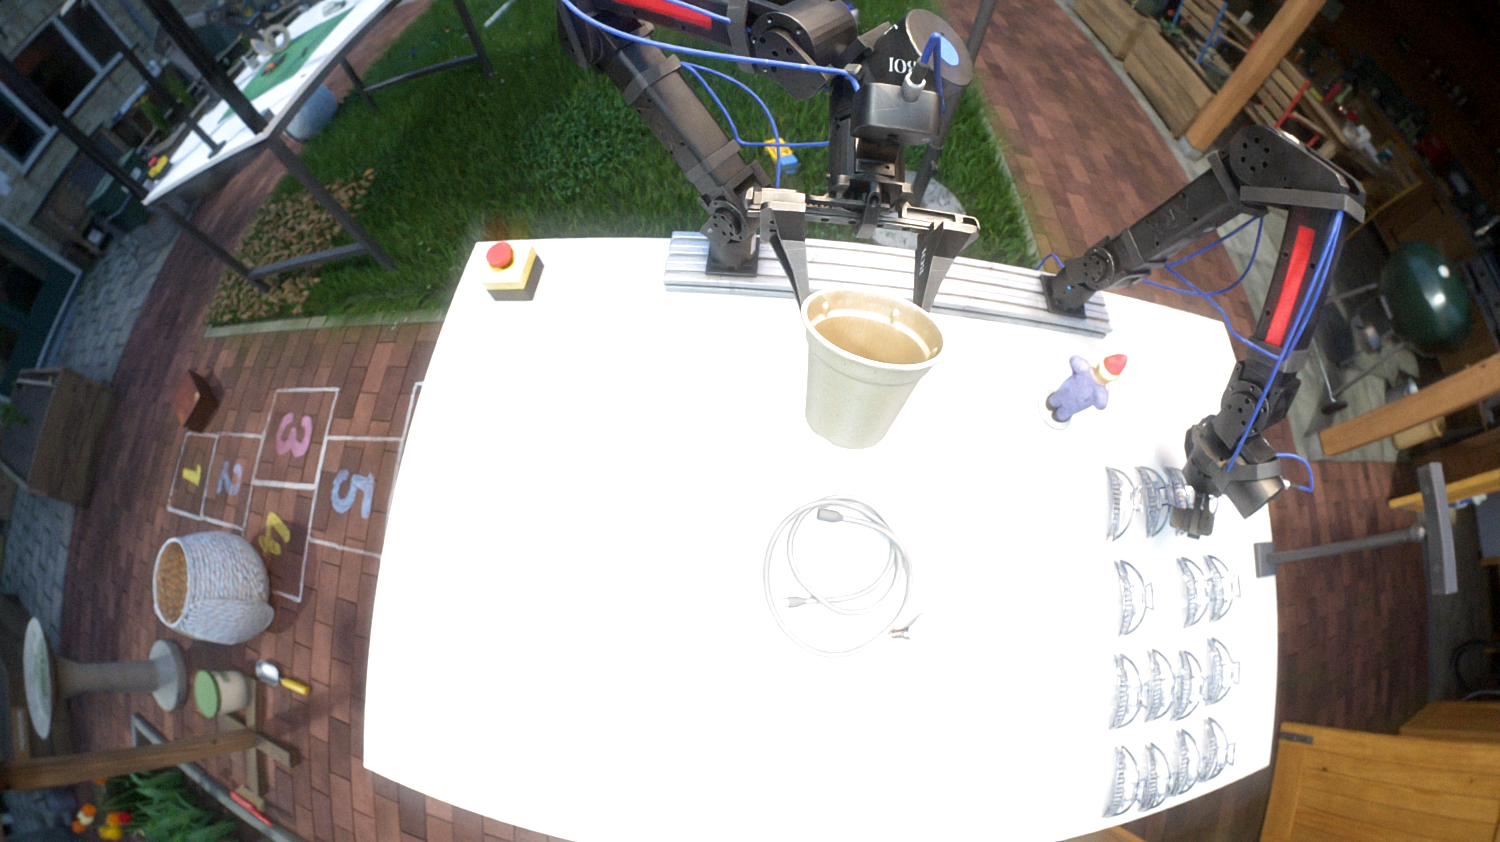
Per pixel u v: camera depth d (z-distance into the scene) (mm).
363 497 1244
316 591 1133
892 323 310
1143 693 405
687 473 551
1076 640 471
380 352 1424
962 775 423
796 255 295
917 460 554
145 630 997
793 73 278
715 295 634
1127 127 1918
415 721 440
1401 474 1171
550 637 486
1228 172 271
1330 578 1051
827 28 257
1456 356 1175
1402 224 1542
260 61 1034
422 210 1582
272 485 1250
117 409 1382
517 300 636
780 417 574
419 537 522
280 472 1268
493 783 420
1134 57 2047
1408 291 744
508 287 602
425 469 553
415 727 438
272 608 1074
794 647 483
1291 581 1072
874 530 526
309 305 1478
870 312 314
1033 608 488
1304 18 789
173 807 607
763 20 258
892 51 229
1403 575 981
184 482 1244
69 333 1683
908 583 497
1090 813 387
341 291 1467
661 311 626
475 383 594
